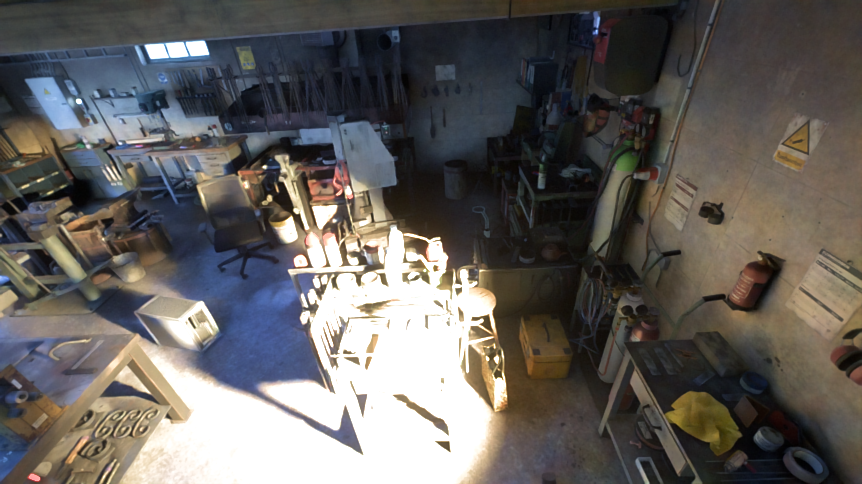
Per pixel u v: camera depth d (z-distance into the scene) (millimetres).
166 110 5623
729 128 1756
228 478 2238
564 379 2671
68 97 5403
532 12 2114
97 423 2388
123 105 5584
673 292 2263
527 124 5446
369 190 3936
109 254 4466
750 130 1636
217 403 2689
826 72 1302
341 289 1885
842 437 1309
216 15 2132
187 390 2803
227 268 4180
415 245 4335
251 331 3297
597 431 2330
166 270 4227
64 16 2139
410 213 4488
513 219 3625
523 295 2874
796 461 1361
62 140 5900
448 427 2214
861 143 1204
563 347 2592
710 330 1954
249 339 3215
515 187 4113
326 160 4633
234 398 2716
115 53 5180
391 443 2356
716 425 1472
